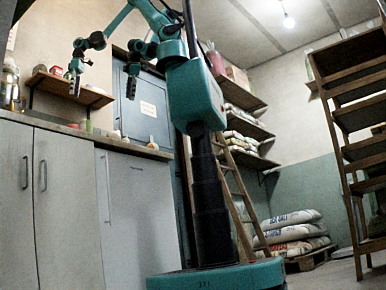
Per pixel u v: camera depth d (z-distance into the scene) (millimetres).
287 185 4229
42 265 1117
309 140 4158
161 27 1572
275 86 4589
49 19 2219
